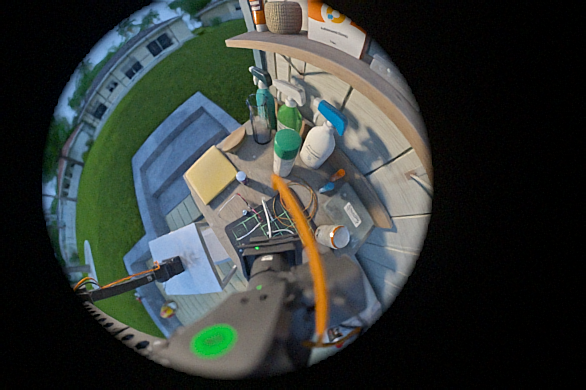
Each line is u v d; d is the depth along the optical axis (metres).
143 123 1.944
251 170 0.470
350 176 0.309
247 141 0.508
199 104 1.526
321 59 0.080
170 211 1.494
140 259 1.263
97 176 2.546
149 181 1.597
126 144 2.018
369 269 0.406
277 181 0.081
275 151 0.291
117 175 1.826
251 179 0.460
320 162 0.337
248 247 0.177
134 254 1.208
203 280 0.477
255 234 0.402
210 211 0.473
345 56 0.068
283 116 0.320
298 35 0.107
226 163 0.492
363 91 0.066
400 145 0.107
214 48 2.376
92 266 1.744
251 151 0.491
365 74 0.055
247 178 0.435
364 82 0.057
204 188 0.485
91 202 2.435
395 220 0.177
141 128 1.965
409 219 0.115
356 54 0.058
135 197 1.444
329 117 0.196
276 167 0.370
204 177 0.499
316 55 0.081
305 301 0.051
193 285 0.481
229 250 0.413
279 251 0.148
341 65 0.067
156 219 1.343
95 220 1.971
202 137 1.480
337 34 0.054
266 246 0.170
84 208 2.869
